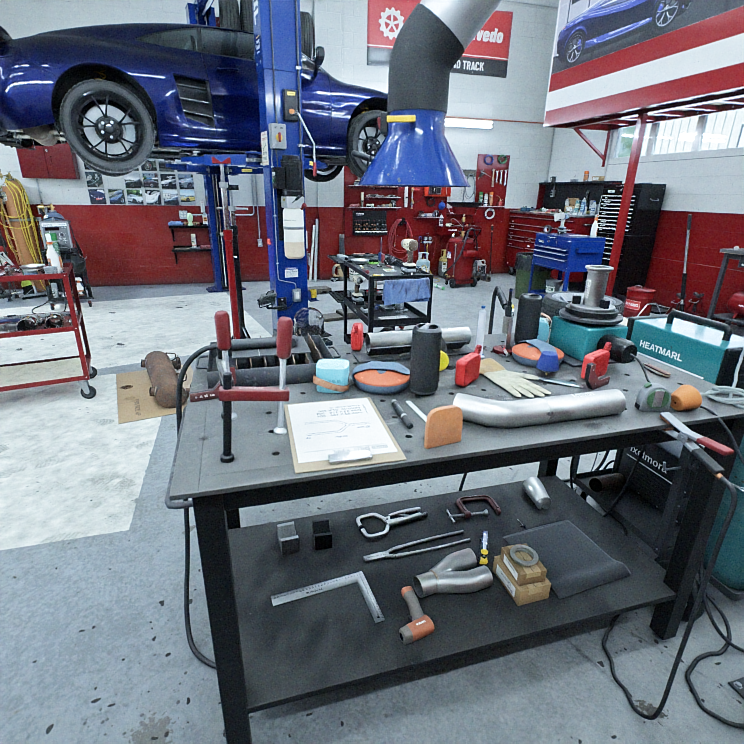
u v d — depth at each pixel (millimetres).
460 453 994
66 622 1594
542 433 1083
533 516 1818
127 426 2915
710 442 1042
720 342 1598
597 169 7287
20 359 4015
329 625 1346
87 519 2091
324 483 972
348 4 6680
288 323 873
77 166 6445
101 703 1346
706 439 1057
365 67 7016
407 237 8100
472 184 8094
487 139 7896
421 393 1260
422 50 1084
